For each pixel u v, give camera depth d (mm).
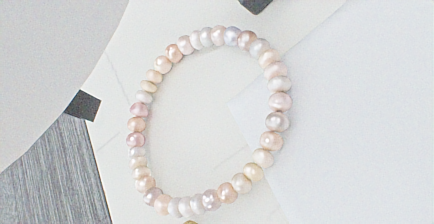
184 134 174
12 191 1814
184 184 169
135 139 178
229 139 162
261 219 148
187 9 189
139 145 180
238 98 164
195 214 163
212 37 168
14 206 1784
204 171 165
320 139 142
